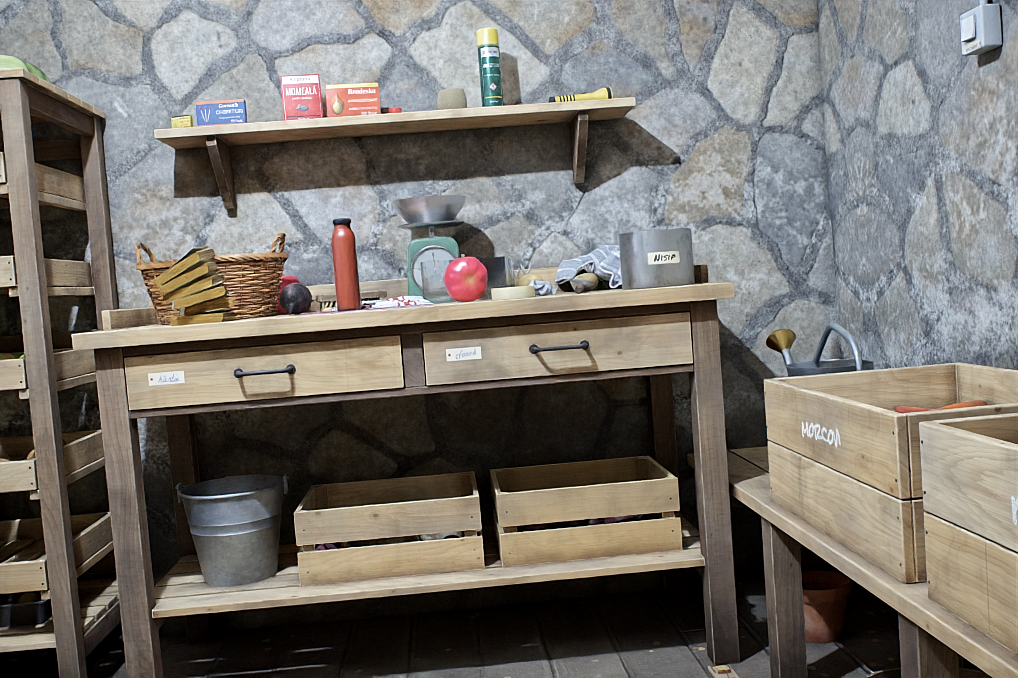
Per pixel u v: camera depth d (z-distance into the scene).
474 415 2.755
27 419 2.677
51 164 2.650
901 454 1.455
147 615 2.148
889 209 2.431
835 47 2.661
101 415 2.122
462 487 2.593
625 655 2.347
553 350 2.140
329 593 2.202
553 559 2.308
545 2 2.714
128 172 2.664
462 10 2.701
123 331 2.083
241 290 2.330
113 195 2.660
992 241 1.983
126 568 2.140
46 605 2.317
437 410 2.750
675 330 2.194
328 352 2.146
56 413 2.175
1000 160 1.928
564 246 2.750
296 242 2.703
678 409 2.792
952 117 2.092
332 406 2.730
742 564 2.825
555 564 2.294
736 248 2.779
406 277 2.726
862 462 1.583
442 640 2.540
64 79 2.642
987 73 1.947
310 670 2.401
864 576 1.547
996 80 1.919
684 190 2.762
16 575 2.156
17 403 2.672
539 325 2.174
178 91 2.662
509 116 2.558
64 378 2.365
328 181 2.699
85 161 2.588
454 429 2.753
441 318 2.126
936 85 2.156
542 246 2.748
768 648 2.316
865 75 2.491
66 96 2.355
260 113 2.678
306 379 2.146
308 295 2.285
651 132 2.748
